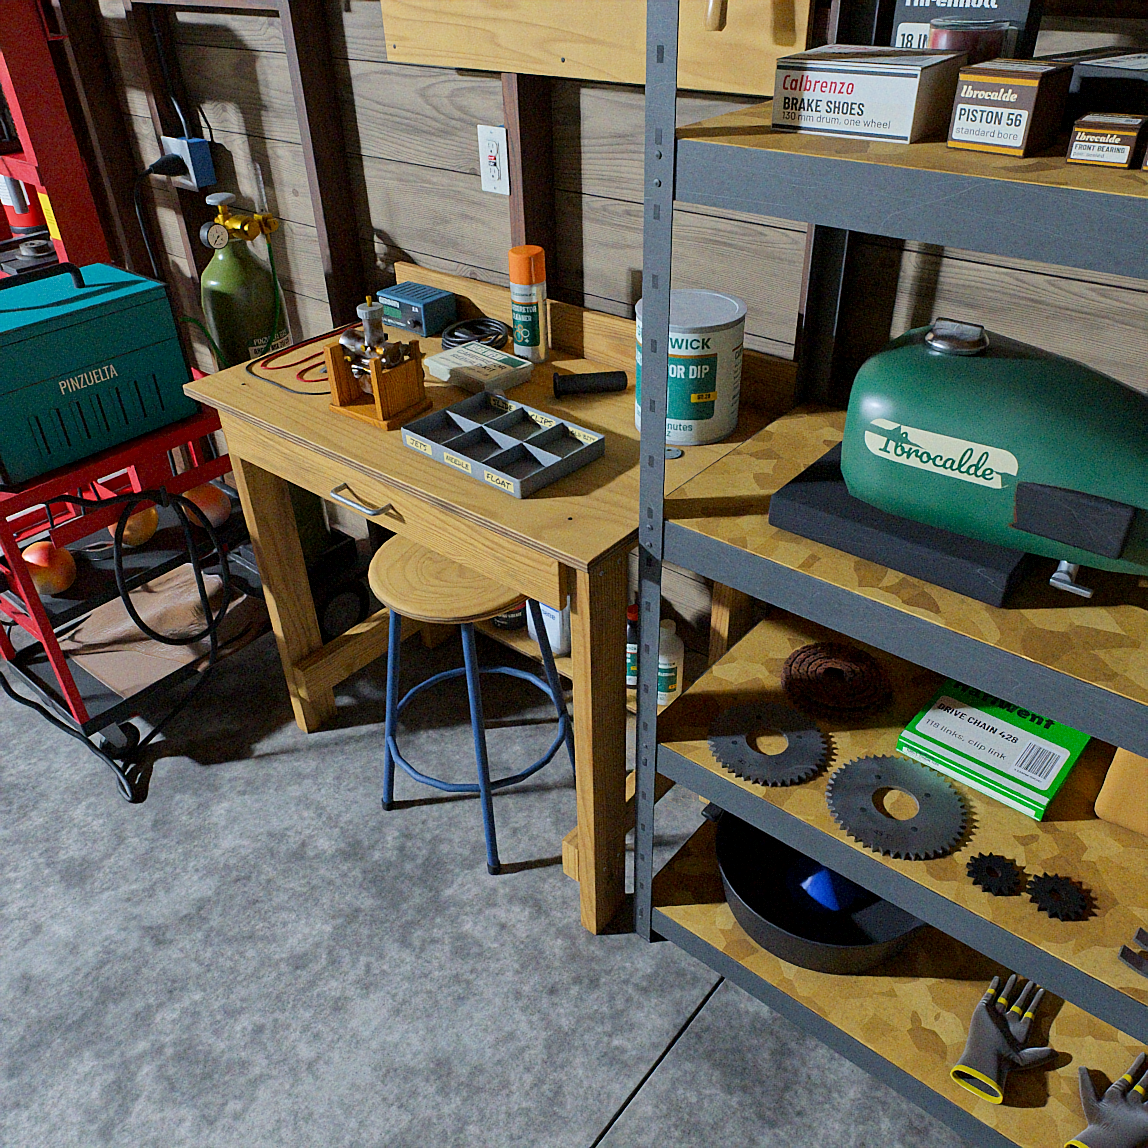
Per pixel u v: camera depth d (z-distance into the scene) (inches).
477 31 64.96
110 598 79.48
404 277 80.59
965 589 43.33
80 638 90.83
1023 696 40.84
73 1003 67.09
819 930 65.59
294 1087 61.88
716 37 54.57
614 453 59.24
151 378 76.83
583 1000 66.24
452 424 62.39
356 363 63.25
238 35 87.31
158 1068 63.14
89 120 103.79
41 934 71.73
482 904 72.84
